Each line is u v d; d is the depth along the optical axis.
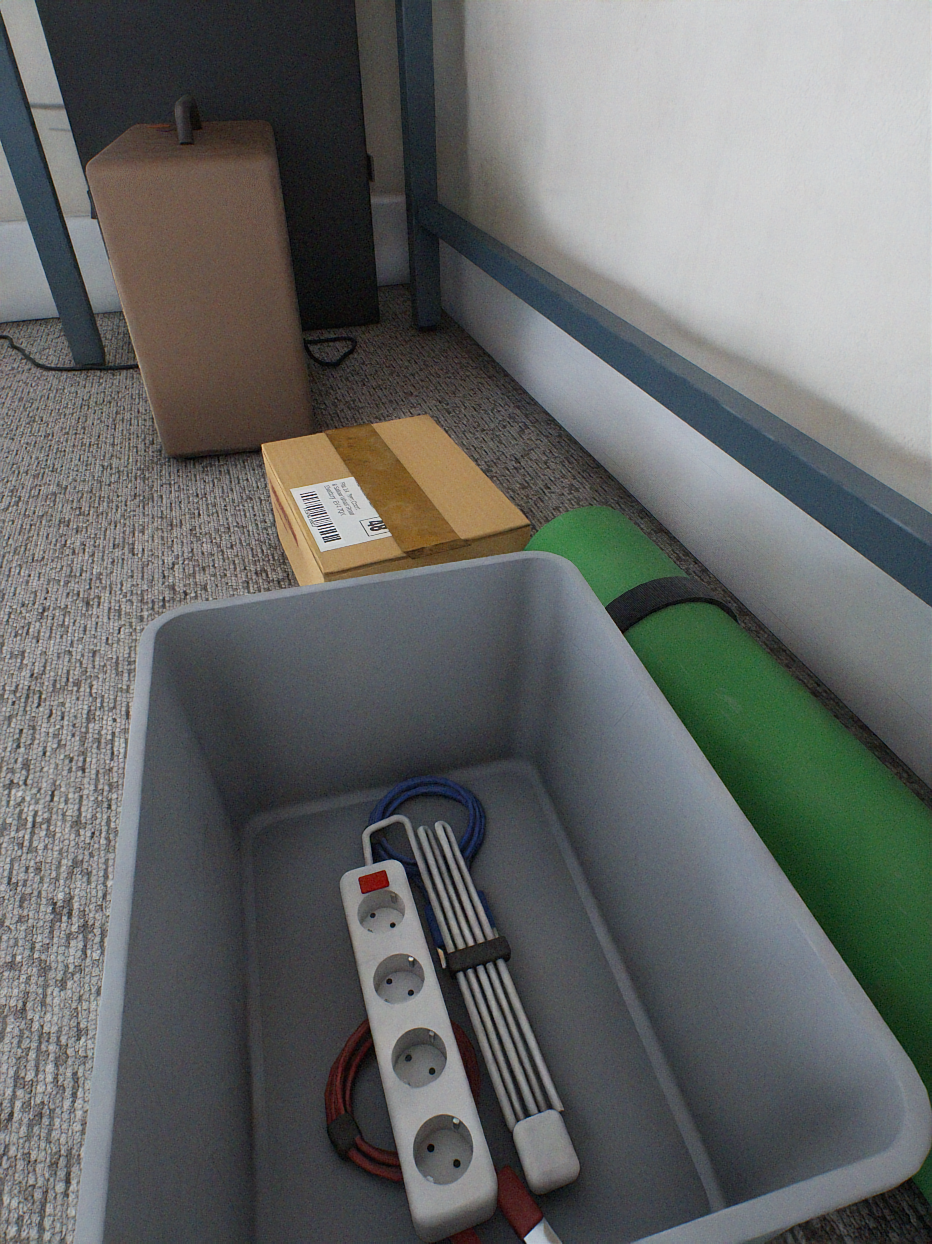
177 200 0.701
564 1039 0.371
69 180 1.205
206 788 0.406
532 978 0.395
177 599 0.663
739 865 0.280
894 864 0.325
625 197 0.723
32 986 0.397
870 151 0.456
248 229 0.727
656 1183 0.325
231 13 0.968
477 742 0.492
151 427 0.945
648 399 0.726
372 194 1.349
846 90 0.464
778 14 0.502
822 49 0.475
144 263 0.726
